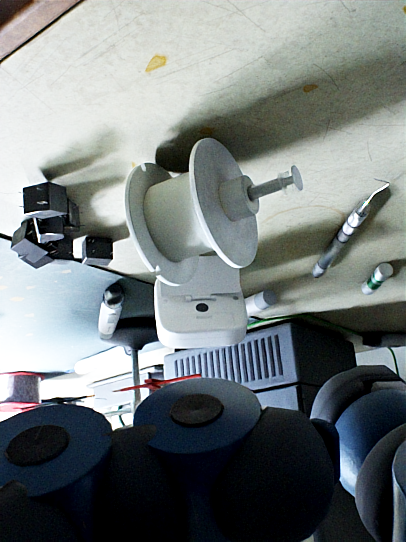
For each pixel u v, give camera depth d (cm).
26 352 70.4
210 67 26.3
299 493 8.7
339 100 29.4
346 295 61.0
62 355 73.5
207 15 23.4
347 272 54.2
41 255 38.5
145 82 26.8
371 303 64.7
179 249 31.1
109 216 39.1
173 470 9.0
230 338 46.1
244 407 9.7
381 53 26.4
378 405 11.8
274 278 53.9
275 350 66.4
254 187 31.1
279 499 8.7
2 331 61.3
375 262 52.4
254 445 9.0
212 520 9.3
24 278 47.7
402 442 10.6
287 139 32.3
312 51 25.9
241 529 8.9
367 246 48.5
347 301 63.1
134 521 8.7
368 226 44.6
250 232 32.6
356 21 24.4
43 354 72.1
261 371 66.9
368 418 11.7
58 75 25.9
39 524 7.9
